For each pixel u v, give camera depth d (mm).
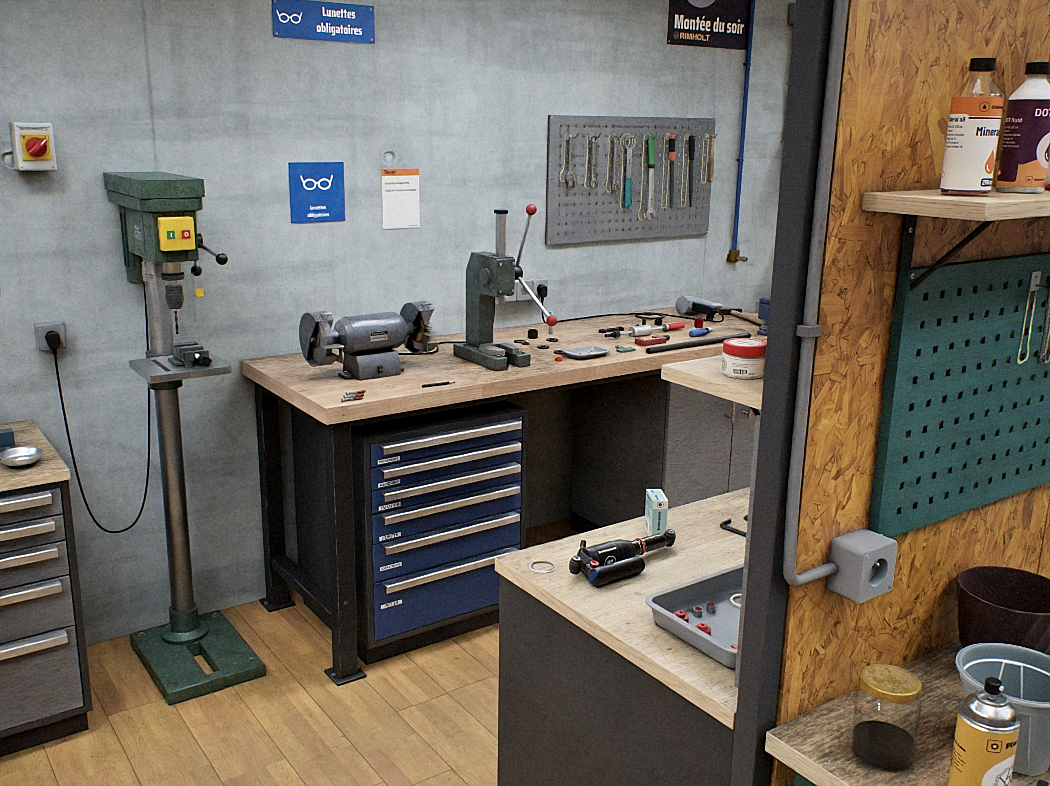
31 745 2757
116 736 2811
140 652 3177
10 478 2527
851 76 1158
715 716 1429
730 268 4630
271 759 2718
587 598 1721
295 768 2682
